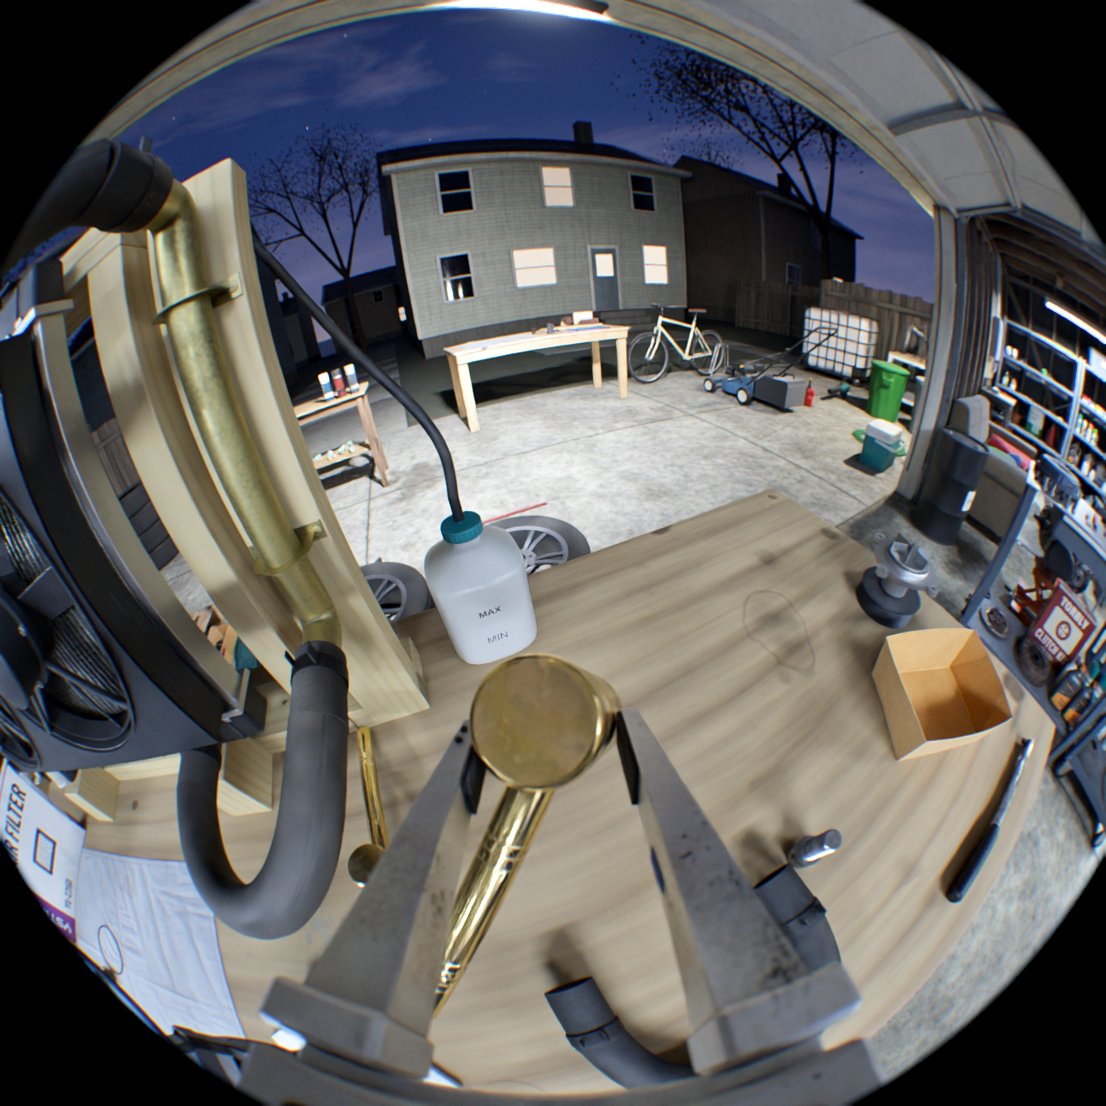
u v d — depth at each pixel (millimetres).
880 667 335
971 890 101
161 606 178
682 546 601
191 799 165
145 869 158
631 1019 137
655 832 73
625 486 2406
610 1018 128
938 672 326
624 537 1975
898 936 115
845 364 4551
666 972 170
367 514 2496
